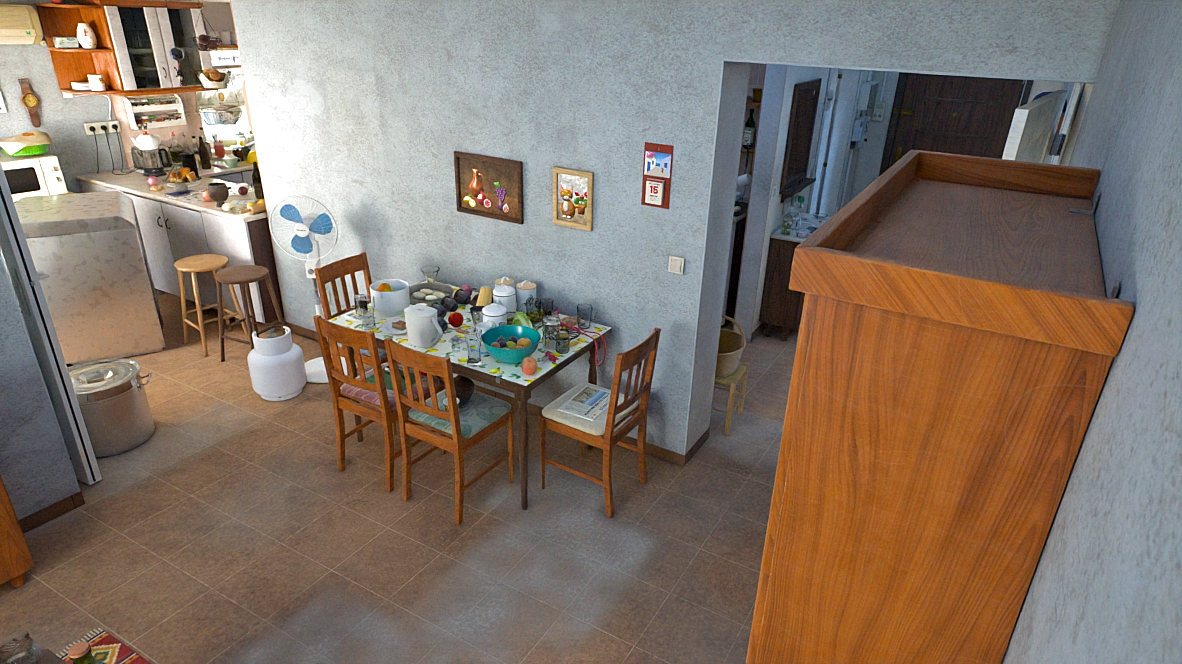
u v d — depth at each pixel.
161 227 5.479
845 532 1.066
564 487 3.782
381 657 2.776
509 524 3.500
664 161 3.405
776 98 4.800
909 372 0.935
